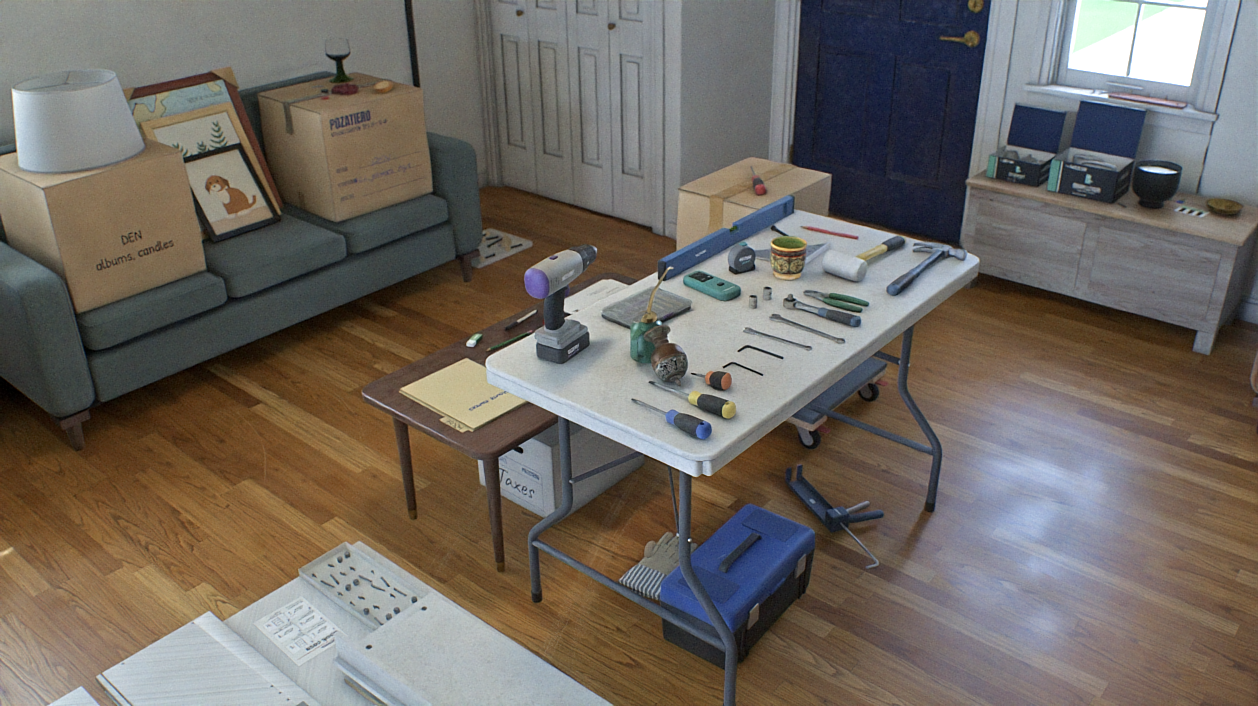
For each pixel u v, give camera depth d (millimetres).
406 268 4105
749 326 2377
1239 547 2792
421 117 4025
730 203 3086
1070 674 2402
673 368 2113
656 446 1975
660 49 4477
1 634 2572
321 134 3736
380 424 3439
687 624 2298
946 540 2852
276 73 4429
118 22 3862
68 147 3127
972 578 2710
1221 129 3824
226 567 2799
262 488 3125
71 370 3165
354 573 2764
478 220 4301
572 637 2548
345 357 3860
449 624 2498
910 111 4628
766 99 5045
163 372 3429
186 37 4081
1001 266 4164
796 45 4877
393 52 4857
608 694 2382
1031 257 4067
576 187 5176
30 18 3624
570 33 4829
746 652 2464
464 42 5162
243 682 2401
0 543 2899
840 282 2583
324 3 4505
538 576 2627
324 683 2418
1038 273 4072
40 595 2703
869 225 4953
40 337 3066
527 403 2699
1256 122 3738
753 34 4804
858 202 4970
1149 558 2763
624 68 4709
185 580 2753
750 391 2117
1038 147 4137
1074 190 3924
